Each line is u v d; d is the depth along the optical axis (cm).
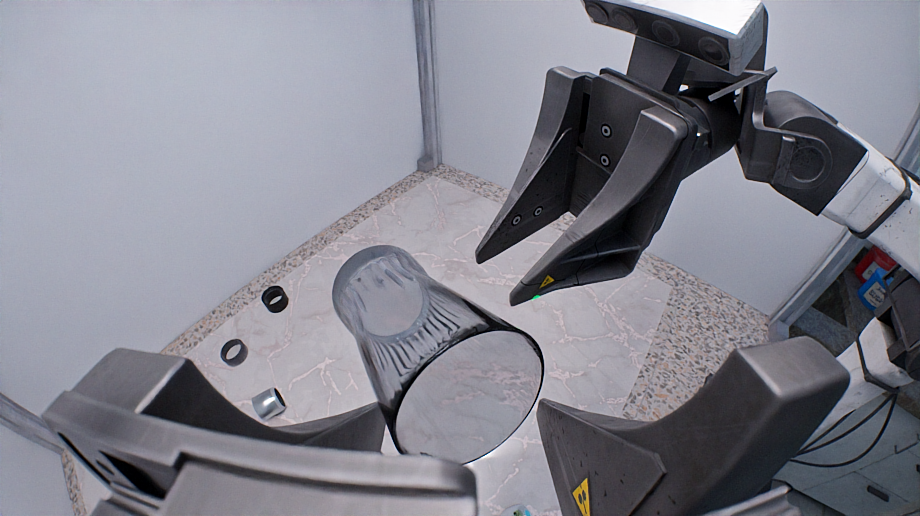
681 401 50.5
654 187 14.3
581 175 19.8
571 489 9.2
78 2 23.6
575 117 16.8
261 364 58.8
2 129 22.1
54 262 35.8
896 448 45.7
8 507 18.9
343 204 88.2
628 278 71.3
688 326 61.4
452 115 92.9
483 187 97.5
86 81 30.5
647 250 76.8
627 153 13.7
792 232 48.8
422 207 91.3
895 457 47.0
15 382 31.9
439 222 86.6
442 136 100.7
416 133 97.5
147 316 54.8
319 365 59.0
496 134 87.3
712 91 17.8
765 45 12.7
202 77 45.8
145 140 42.7
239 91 52.6
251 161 61.7
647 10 11.1
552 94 16.5
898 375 14.7
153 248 51.5
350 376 57.5
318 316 66.8
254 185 64.8
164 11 34.9
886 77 23.2
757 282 59.6
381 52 73.3
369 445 11.4
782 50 34.5
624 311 65.1
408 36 76.6
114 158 39.5
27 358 33.9
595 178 18.8
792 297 53.3
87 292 42.5
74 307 40.9
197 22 40.0
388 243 81.6
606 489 6.9
